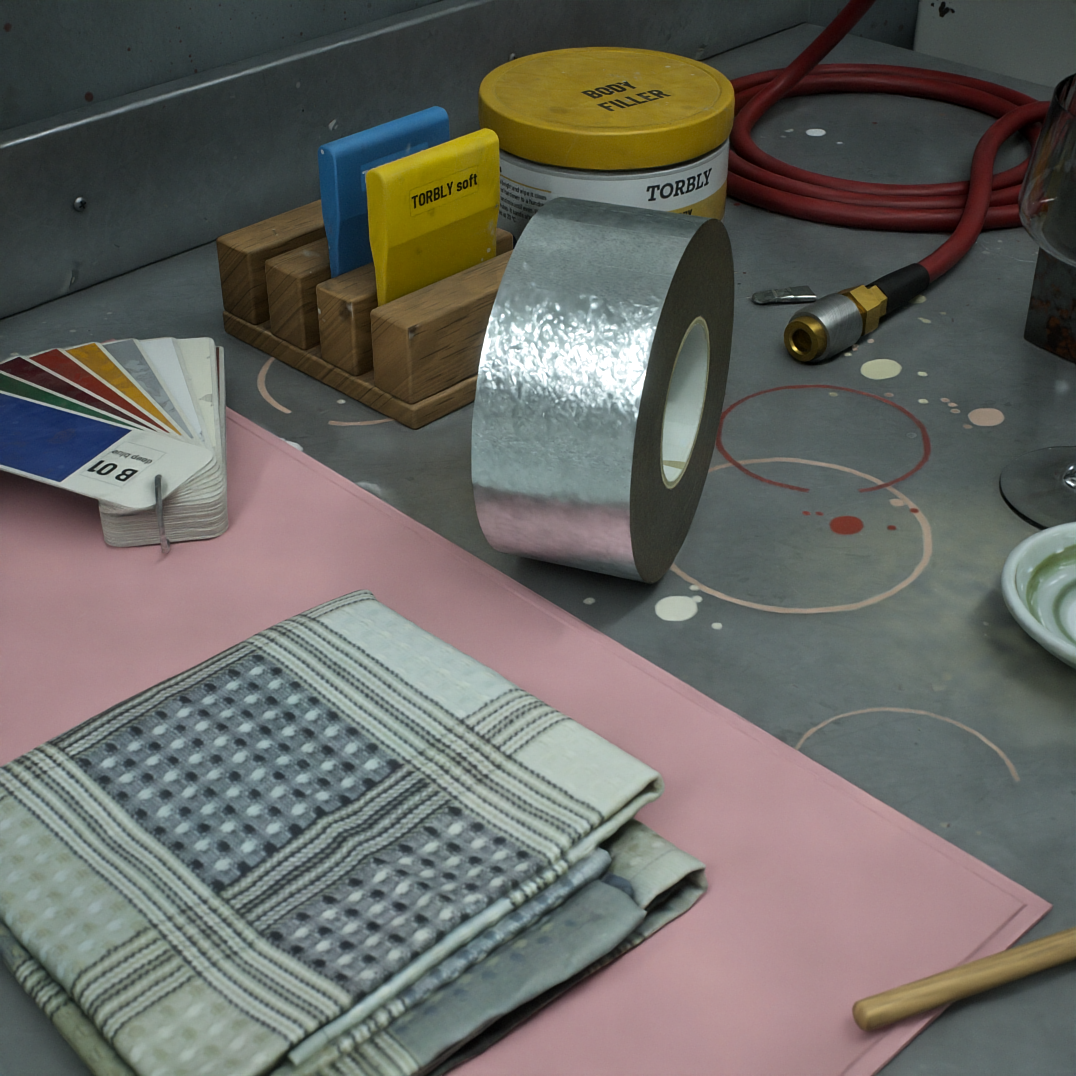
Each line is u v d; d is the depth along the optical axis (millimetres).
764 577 654
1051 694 595
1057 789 555
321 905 487
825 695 595
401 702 549
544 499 590
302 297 766
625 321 569
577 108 819
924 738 576
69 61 839
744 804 545
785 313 839
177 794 521
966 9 1202
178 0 870
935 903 509
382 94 954
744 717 586
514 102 826
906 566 660
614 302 572
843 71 1107
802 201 926
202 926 480
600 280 577
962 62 1221
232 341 816
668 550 649
